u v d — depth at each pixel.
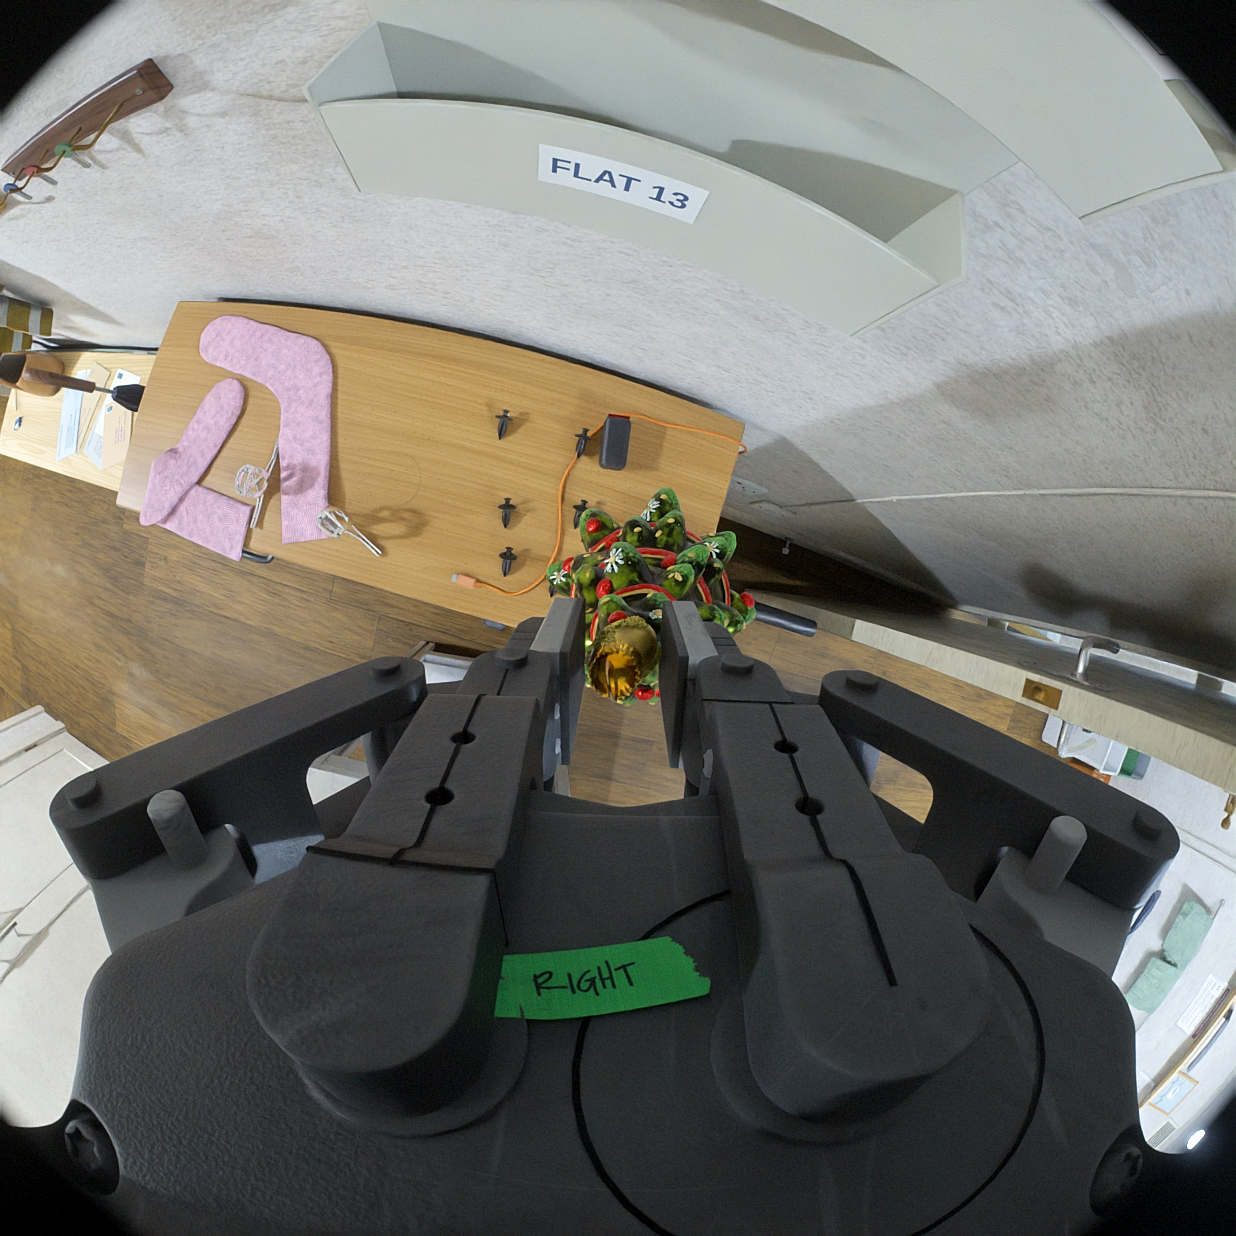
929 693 1.573
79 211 0.148
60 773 0.959
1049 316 0.172
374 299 0.463
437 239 0.319
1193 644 0.474
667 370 0.510
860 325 0.204
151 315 0.511
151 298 0.434
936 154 0.112
